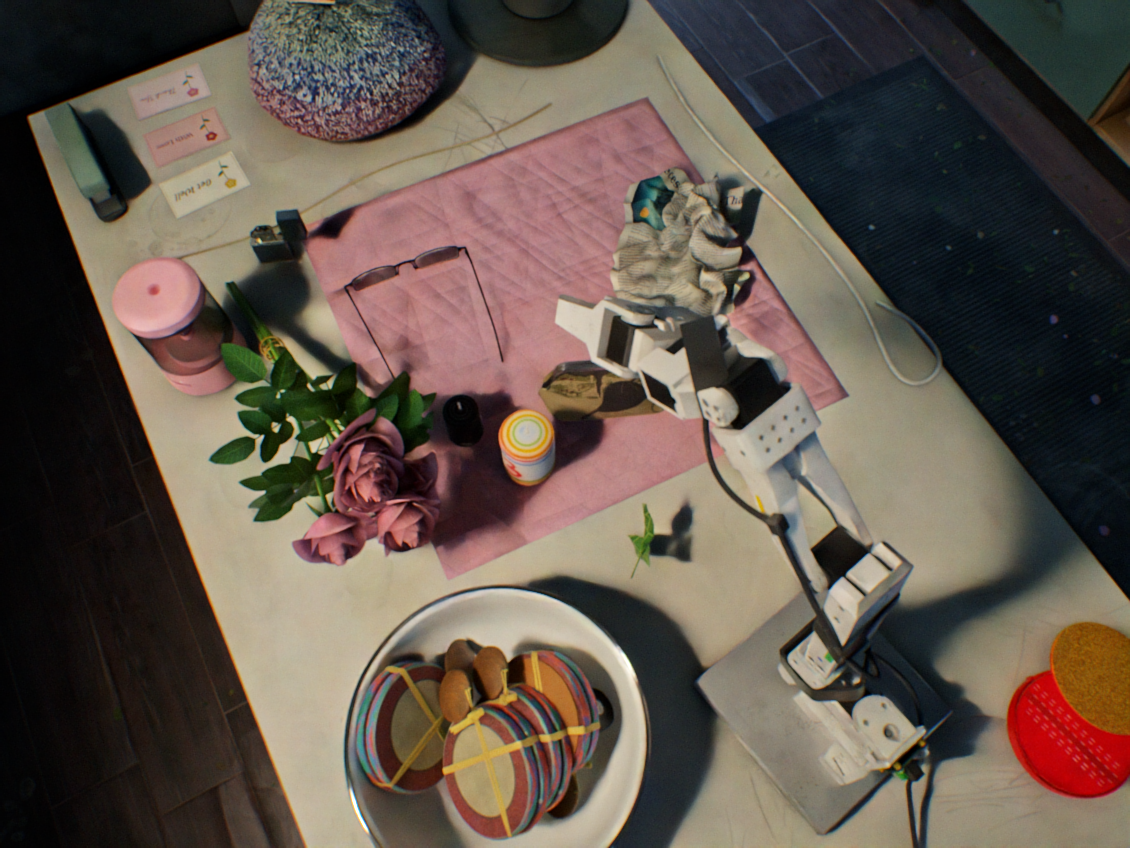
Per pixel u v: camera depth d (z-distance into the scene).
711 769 0.750
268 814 1.546
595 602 0.808
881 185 2.077
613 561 0.823
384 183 0.999
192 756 1.585
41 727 1.606
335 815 0.737
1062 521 0.835
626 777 0.697
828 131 2.143
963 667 0.782
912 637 0.793
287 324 0.926
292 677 0.783
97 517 1.766
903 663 0.769
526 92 1.051
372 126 0.982
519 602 0.741
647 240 0.960
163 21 2.192
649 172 1.002
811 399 0.888
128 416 1.855
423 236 0.969
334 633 0.798
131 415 1.856
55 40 2.096
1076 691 0.755
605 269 0.951
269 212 0.984
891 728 0.684
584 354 0.910
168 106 1.046
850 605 0.534
